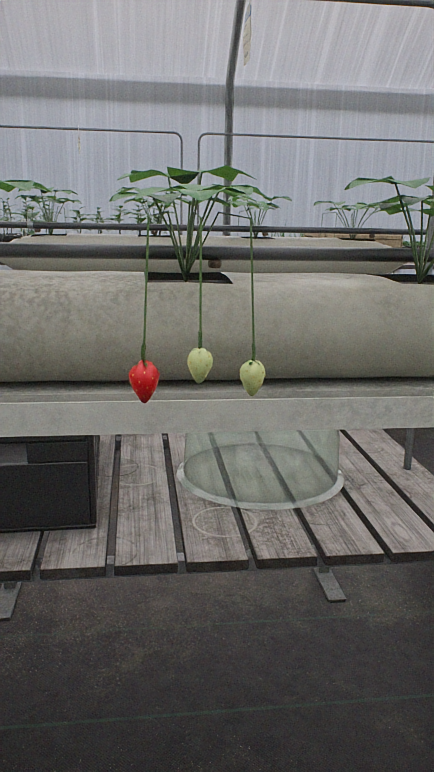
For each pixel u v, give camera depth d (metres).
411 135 3.813
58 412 0.568
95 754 1.265
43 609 1.715
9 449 1.341
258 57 3.509
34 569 0.958
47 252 0.676
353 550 0.987
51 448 0.989
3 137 3.546
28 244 0.675
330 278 0.666
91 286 0.596
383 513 1.110
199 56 3.479
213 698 1.416
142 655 1.547
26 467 0.991
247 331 0.599
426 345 0.628
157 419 0.581
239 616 1.703
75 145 3.602
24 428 0.568
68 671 1.489
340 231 1.600
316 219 3.878
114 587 1.821
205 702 1.405
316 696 1.429
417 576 1.909
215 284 0.614
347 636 1.633
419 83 3.709
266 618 1.697
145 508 1.110
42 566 0.925
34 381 0.632
